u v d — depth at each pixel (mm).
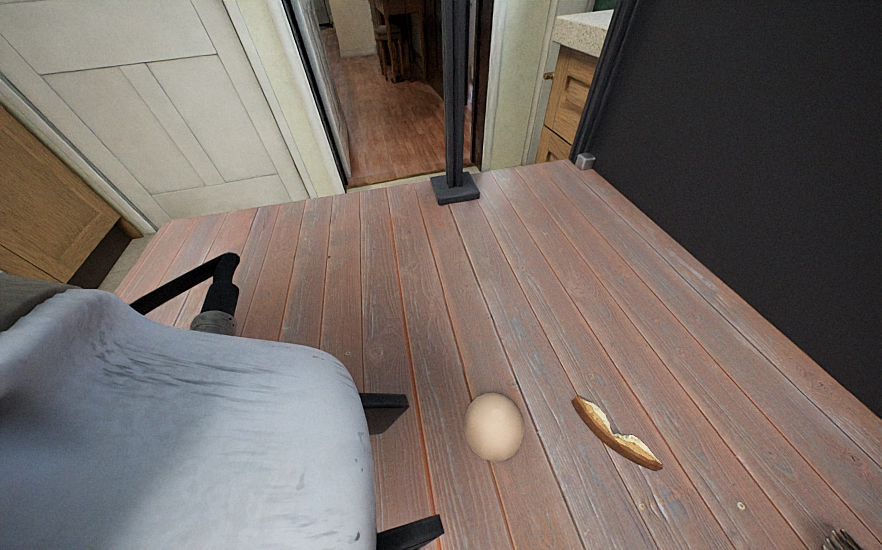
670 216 324
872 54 175
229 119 1389
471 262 319
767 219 239
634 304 271
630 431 202
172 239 378
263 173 1608
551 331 257
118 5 1052
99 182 1424
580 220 356
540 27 1415
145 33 1117
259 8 1140
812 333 224
